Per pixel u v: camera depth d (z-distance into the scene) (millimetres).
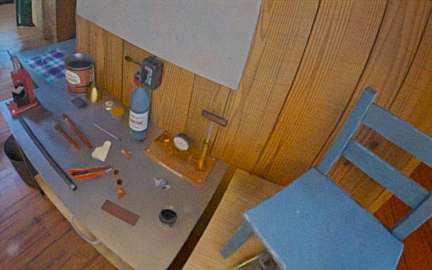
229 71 629
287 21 568
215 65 648
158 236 392
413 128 270
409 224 204
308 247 230
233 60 619
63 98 845
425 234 234
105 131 737
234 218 480
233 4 599
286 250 229
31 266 452
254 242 400
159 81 786
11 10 3414
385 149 450
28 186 857
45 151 535
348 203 316
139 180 568
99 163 588
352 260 190
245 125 662
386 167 293
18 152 945
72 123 724
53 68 1143
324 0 516
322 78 536
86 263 571
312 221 285
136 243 357
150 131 810
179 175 618
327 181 387
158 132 815
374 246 205
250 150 664
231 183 618
